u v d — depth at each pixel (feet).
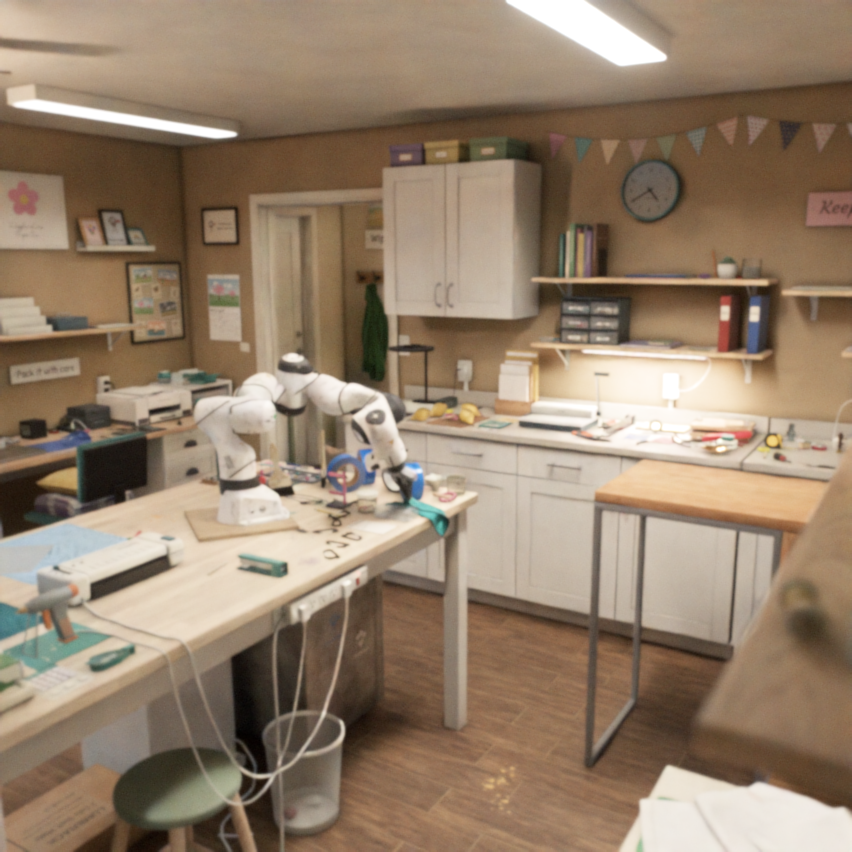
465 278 14.117
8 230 15.113
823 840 4.644
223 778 6.938
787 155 12.230
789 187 12.288
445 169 13.952
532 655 12.292
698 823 4.931
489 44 9.559
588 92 12.424
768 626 1.933
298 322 22.743
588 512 12.634
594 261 13.307
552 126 13.955
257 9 8.160
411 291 14.704
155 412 16.790
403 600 14.269
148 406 16.470
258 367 18.143
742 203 12.652
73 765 9.685
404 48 9.727
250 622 6.959
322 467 10.127
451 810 8.872
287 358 9.394
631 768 9.583
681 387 13.591
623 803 8.973
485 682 11.523
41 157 15.582
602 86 11.983
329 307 23.274
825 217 12.062
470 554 13.846
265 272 17.788
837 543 2.483
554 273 14.374
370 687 10.576
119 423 16.539
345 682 10.092
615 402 14.205
